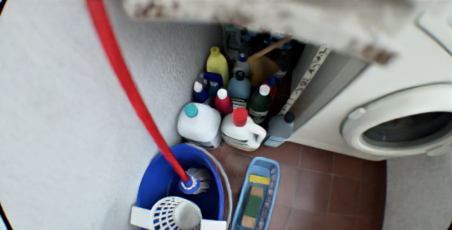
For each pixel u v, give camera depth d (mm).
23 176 94
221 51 920
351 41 109
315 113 410
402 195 397
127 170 349
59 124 160
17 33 68
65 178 172
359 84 242
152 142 452
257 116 636
